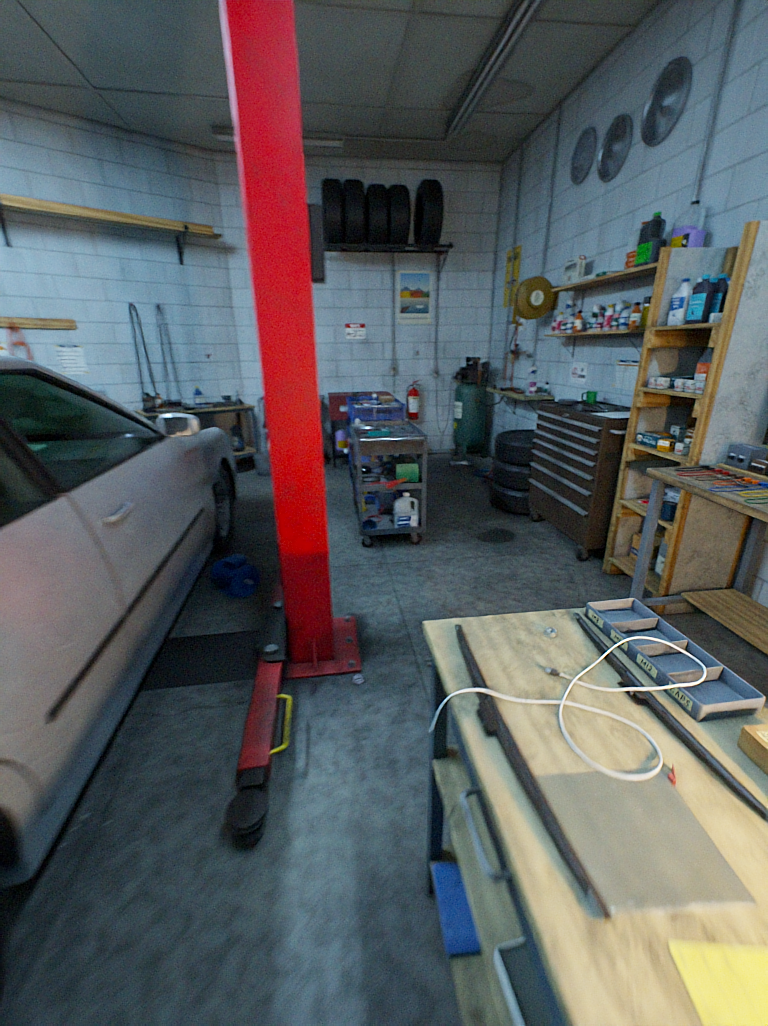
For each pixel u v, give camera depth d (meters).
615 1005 0.442
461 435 5.924
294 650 2.166
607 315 3.282
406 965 1.153
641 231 2.881
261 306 1.646
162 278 4.981
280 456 1.840
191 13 2.971
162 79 3.677
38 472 1.404
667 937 0.490
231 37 1.395
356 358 5.868
